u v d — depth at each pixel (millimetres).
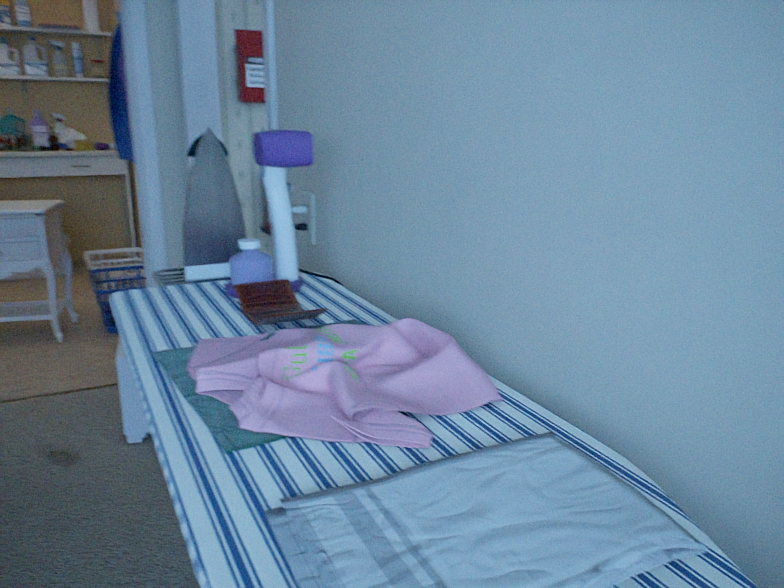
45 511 1974
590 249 691
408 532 467
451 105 898
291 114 1495
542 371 786
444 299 974
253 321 955
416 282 1046
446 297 968
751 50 510
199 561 451
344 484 544
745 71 516
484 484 530
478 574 427
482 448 587
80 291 4369
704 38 545
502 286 839
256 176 2893
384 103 1076
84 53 4863
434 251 984
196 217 1166
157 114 2646
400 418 633
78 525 1909
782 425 522
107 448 2346
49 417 2576
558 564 436
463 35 853
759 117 510
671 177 589
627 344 659
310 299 1082
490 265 858
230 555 455
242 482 545
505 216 817
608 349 684
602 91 651
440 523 479
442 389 715
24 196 4914
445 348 751
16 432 2454
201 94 2611
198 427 639
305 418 651
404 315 1098
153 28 2563
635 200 629
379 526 474
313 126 1378
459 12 856
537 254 769
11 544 1822
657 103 594
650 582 434
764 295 523
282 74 1519
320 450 598
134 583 1678
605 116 651
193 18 2529
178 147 2714
